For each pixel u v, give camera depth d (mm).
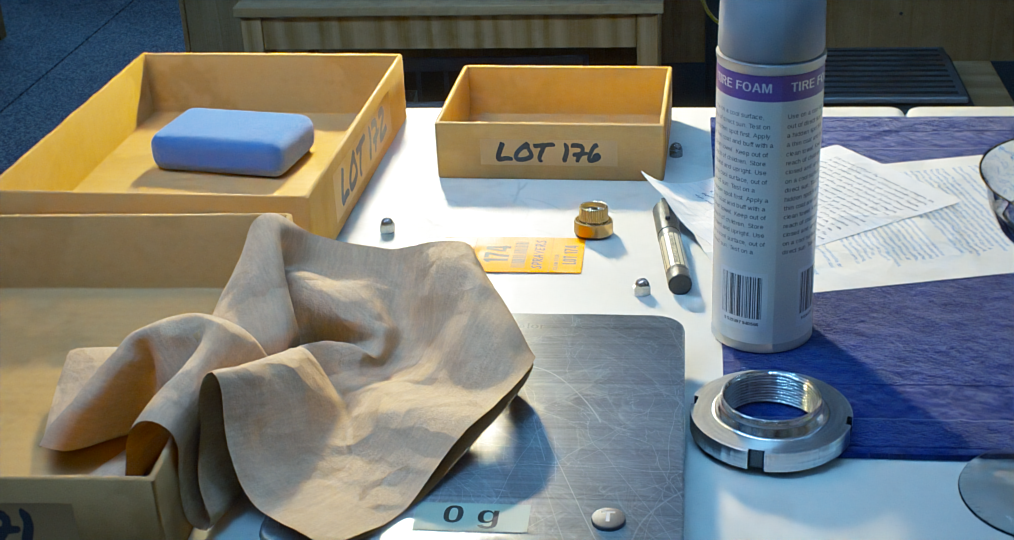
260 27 2863
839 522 797
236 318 881
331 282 938
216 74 1392
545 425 851
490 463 818
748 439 843
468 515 775
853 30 3306
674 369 903
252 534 808
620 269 1083
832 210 1149
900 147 1263
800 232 922
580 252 1109
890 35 3302
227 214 1046
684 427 847
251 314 884
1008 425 868
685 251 1106
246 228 1049
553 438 839
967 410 884
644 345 931
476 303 889
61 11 4478
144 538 766
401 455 812
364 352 908
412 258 957
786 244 921
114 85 1327
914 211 1141
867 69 2755
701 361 958
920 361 939
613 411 862
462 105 1338
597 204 1140
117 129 1336
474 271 910
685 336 989
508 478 805
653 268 1082
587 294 1049
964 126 1301
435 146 1319
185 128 1276
